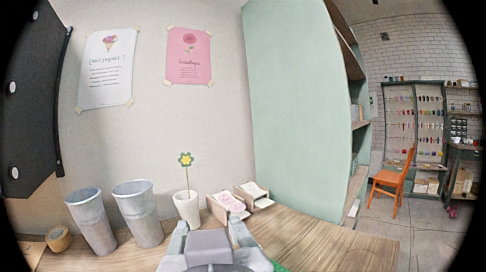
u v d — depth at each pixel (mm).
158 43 416
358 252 195
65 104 233
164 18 408
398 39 1042
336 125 343
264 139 584
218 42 560
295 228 353
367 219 1161
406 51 998
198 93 529
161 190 458
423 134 1026
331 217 364
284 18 398
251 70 588
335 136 349
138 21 349
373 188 1303
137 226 263
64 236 144
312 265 212
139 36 367
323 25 299
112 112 351
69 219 221
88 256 159
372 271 128
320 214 399
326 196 382
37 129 117
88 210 190
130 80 375
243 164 664
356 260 177
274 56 476
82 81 264
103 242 202
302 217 398
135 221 260
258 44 527
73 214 159
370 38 1492
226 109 602
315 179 413
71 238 173
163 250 279
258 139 612
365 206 1410
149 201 297
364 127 829
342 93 313
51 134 186
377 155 1767
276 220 408
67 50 194
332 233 291
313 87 382
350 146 315
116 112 360
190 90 509
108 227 240
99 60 292
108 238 223
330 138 362
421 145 1068
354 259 182
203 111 545
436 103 731
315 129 399
